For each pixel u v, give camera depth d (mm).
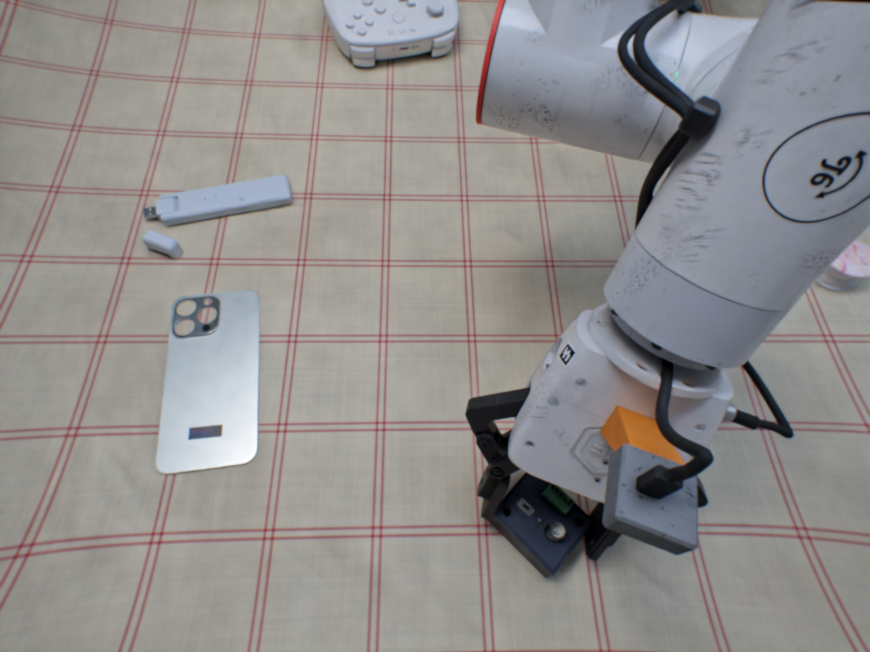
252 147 567
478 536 402
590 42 291
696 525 233
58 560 388
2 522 399
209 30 646
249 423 432
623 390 286
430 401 448
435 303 491
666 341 255
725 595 391
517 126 332
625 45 261
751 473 431
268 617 374
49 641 370
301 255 509
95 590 380
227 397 442
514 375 461
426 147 577
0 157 545
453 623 376
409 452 428
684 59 288
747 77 216
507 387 456
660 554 401
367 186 550
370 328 477
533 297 497
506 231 530
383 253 513
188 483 412
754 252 225
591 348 283
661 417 251
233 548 393
